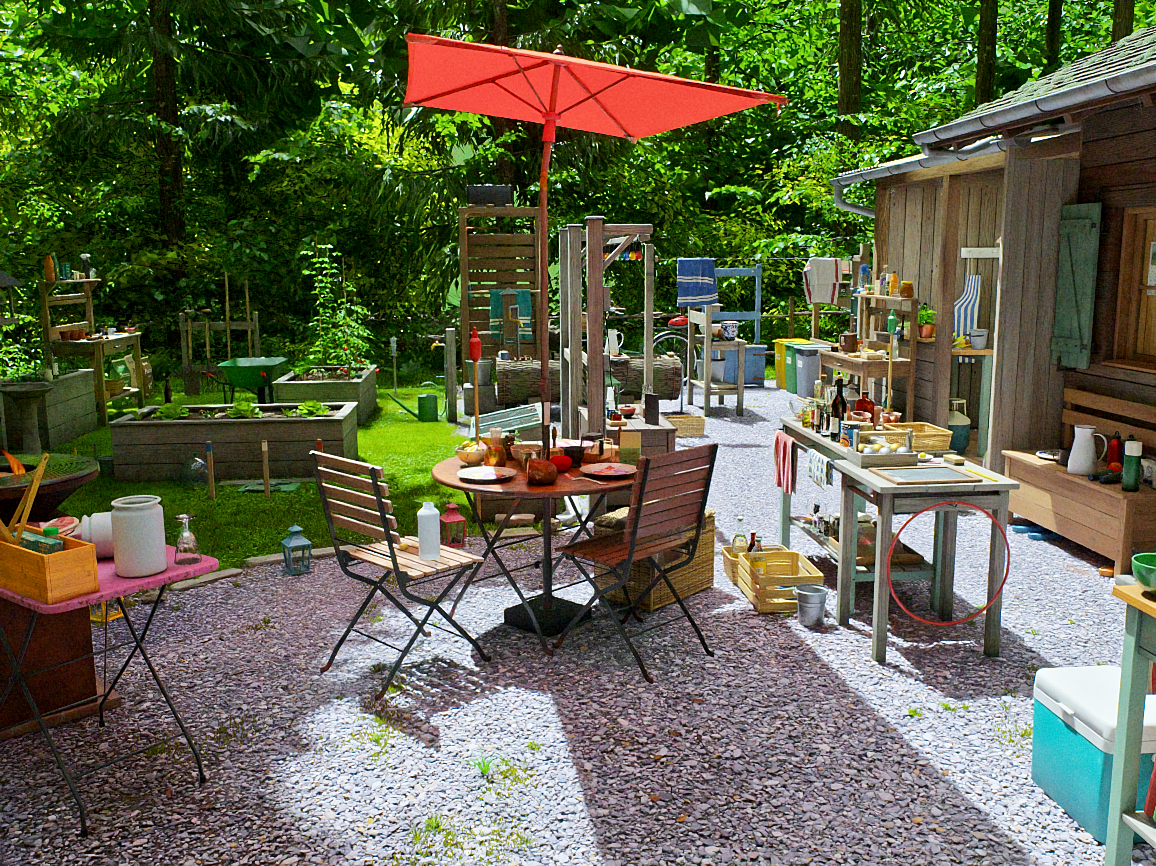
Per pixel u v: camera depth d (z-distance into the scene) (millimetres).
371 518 3835
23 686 3048
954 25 37899
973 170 7512
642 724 3653
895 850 2843
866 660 4206
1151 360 5741
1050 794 3116
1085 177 6123
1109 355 5993
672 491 4019
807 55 32475
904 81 25973
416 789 3200
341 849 2870
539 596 4814
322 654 4295
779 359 12857
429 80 4256
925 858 2827
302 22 16970
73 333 10107
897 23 32247
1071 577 5259
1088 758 2906
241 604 4921
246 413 7726
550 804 3098
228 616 4781
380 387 13107
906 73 28908
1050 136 7116
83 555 2803
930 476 4153
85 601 2790
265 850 2884
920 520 6417
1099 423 5920
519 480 4253
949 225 7967
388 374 14331
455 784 3231
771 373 14551
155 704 3808
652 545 4217
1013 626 4583
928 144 6262
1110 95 4551
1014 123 5390
